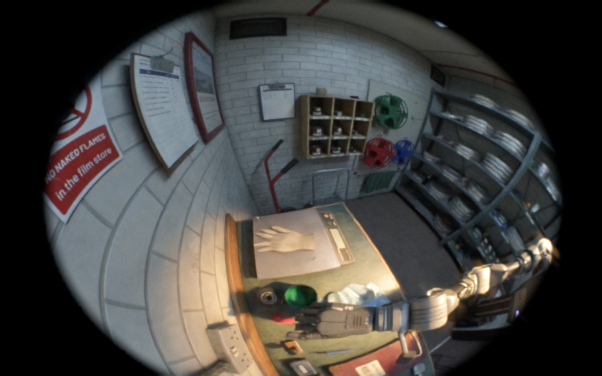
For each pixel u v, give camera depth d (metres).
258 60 0.434
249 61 0.425
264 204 1.567
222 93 0.576
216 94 0.491
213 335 0.114
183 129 0.239
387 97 0.725
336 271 0.444
